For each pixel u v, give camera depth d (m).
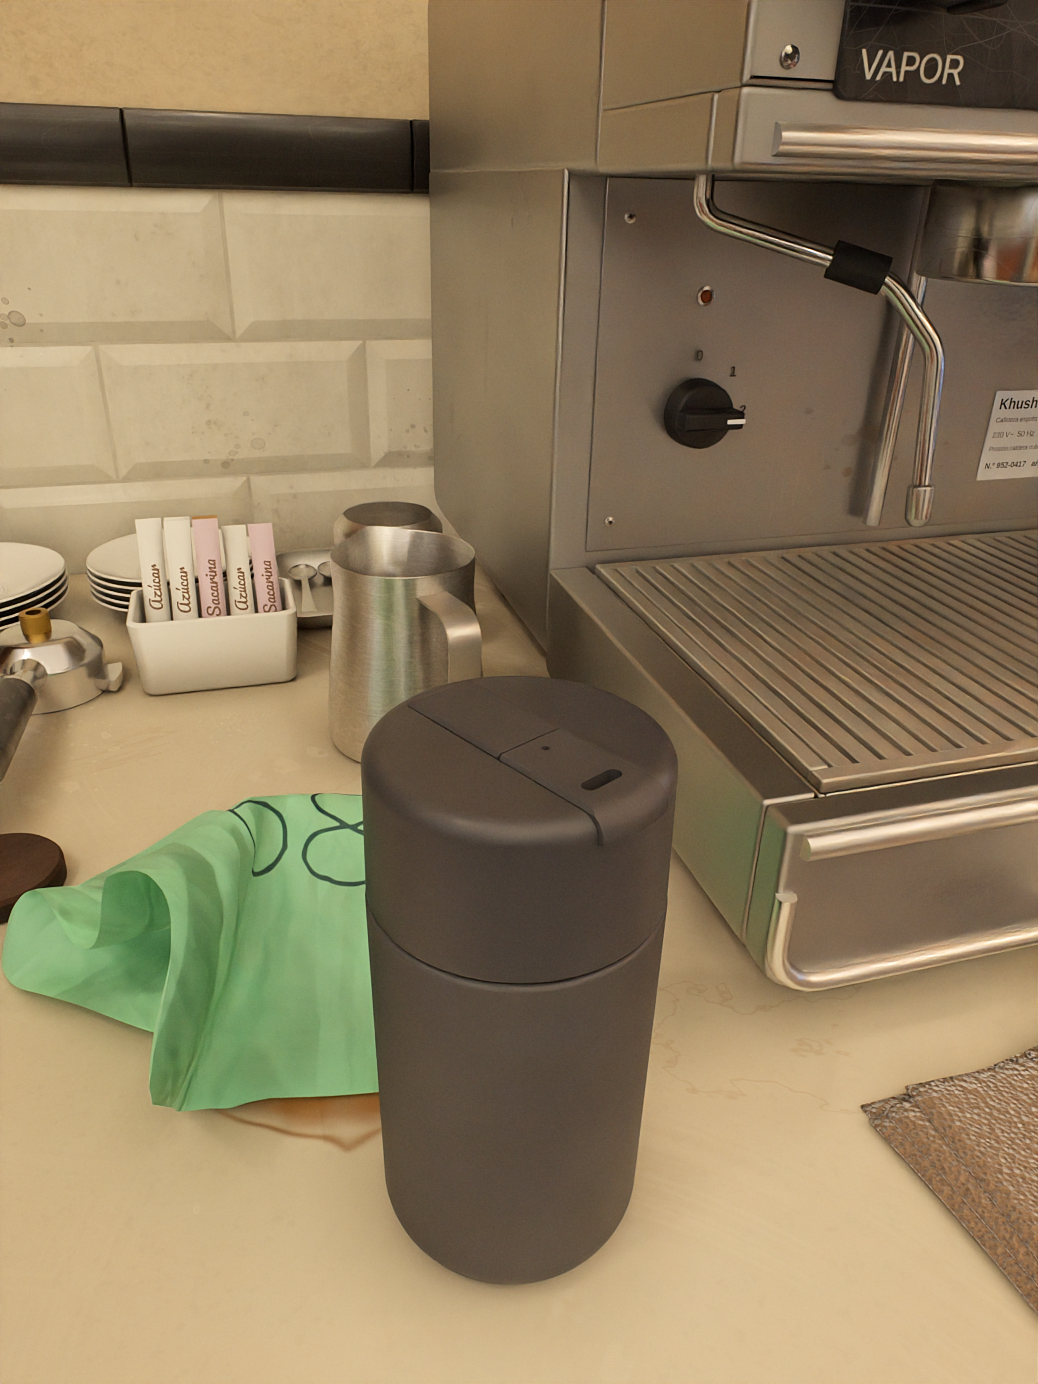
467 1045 0.235
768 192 0.460
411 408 0.812
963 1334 0.275
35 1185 0.309
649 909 0.235
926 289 0.504
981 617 0.463
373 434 0.815
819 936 0.335
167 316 0.731
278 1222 0.300
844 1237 0.300
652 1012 0.262
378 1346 0.268
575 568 0.518
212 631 0.592
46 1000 0.379
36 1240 0.293
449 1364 0.265
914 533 0.573
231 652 0.603
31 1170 0.314
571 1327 0.274
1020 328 0.530
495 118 0.520
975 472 0.564
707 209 0.387
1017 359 0.538
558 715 0.252
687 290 0.470
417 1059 0.246
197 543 0.634
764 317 0.487
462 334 0.639
